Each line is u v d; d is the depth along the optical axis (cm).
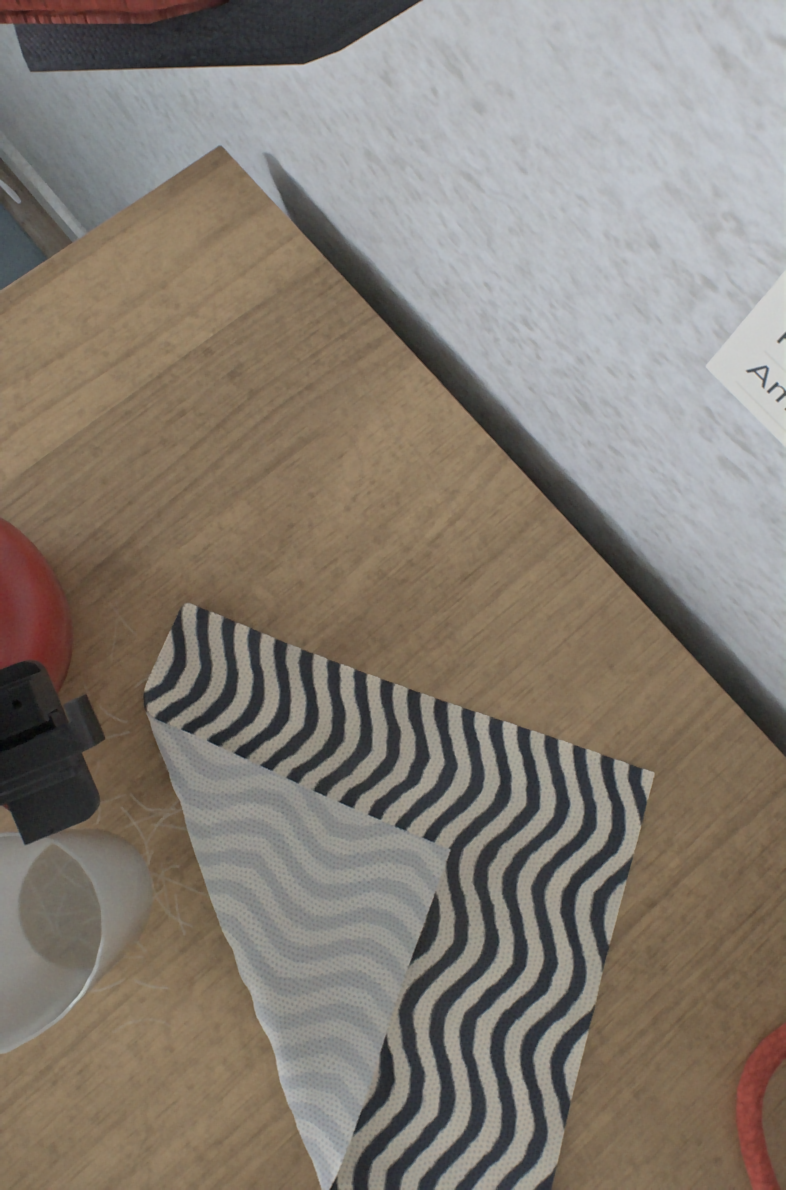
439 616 41.8
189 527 42.5
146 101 60.9
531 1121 36.5
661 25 21.7
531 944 38.1
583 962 38.0
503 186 32.0
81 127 83.5
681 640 46.8
